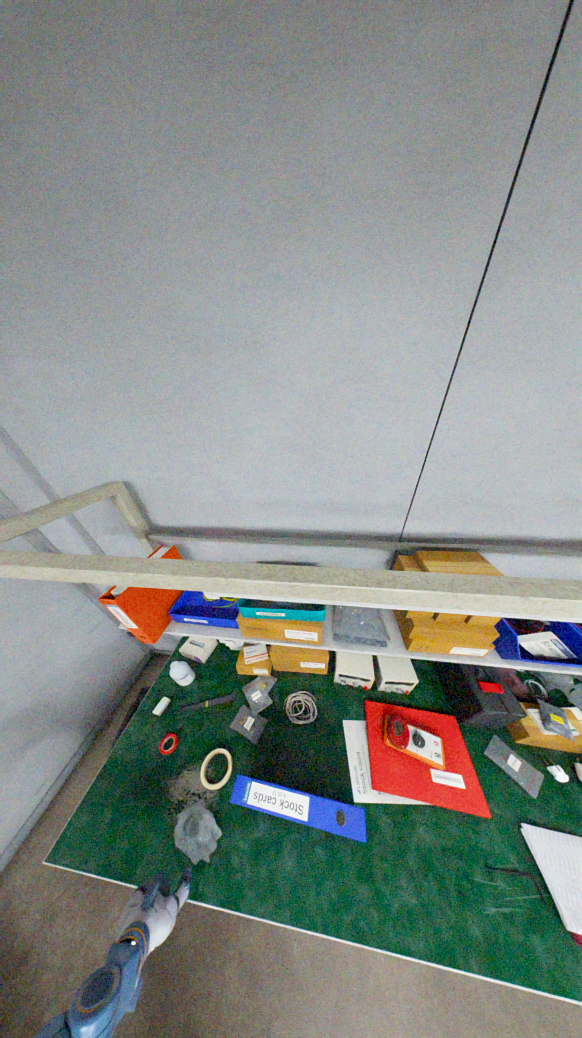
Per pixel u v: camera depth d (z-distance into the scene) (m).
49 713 1.130
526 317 0.441
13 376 0.625
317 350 0.510
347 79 0.319
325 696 0.955
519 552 0.702
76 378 0.608
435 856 0.611
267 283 0.454
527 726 0.772
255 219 0.406
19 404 0.672
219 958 0.803
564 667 0.657
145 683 1.625
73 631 1.229
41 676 1.093
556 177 0.346
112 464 0.765
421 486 0.682
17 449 0.769
